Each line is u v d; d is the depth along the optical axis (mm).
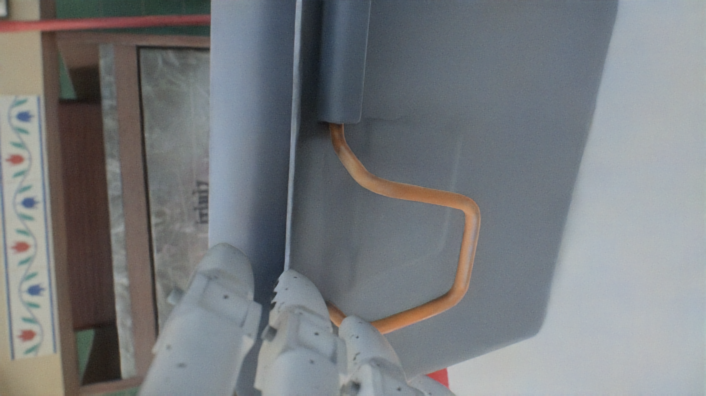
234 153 263
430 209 193
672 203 194
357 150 167
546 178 219
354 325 136
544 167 216
